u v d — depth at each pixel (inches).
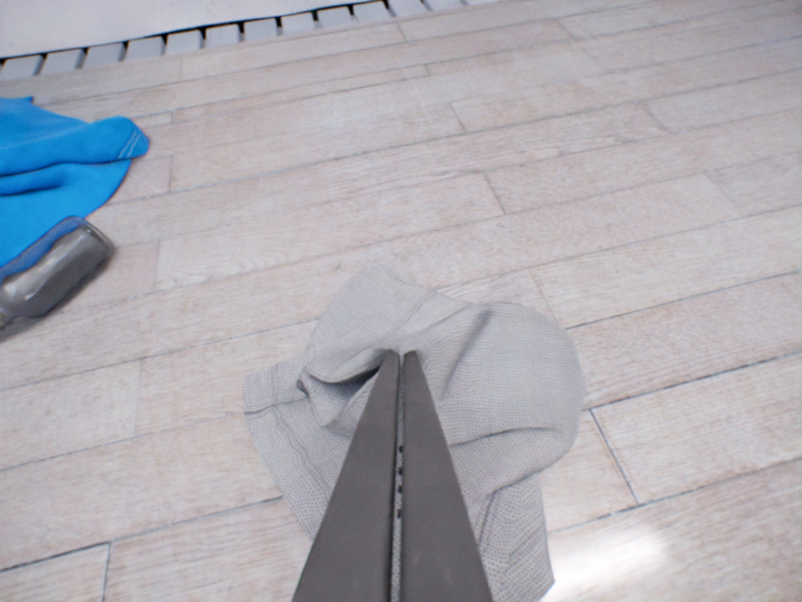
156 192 15.35
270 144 16.61
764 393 10.30
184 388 11.04
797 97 16.84
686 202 13.95
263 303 12.43
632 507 9.05
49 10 20.63
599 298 12.03
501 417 9.25
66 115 18.39
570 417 9.56
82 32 21.56
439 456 4.89
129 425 10.54
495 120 16.84
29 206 14.94
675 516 8.92
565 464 9.60
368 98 18.08
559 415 9.42
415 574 3.49
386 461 4.81
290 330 11.89
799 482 9.18
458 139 16.27
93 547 9.07
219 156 16.34
